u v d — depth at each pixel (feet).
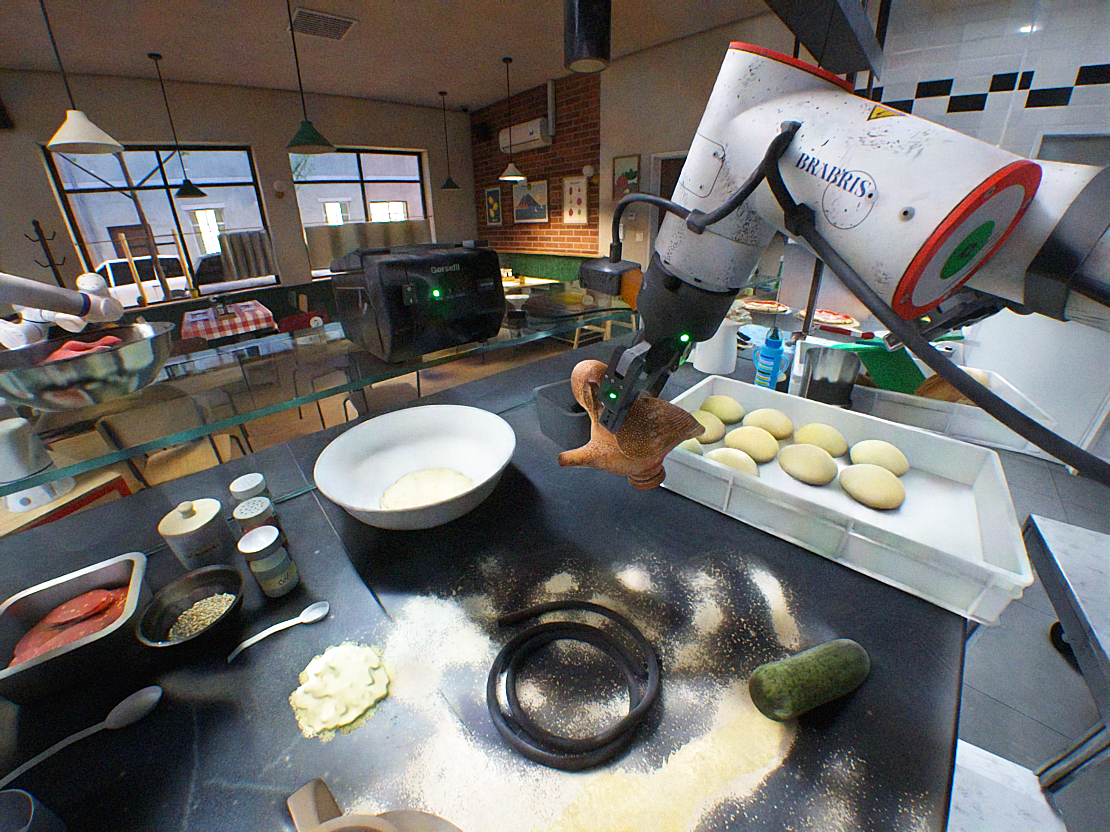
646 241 13.282
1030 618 4.294
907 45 6.918
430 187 17.416
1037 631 4.121
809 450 2.345
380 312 1.334
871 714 1.157
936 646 1.346
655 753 1.115
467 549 1.950
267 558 1.614
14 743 0.989
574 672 1.374
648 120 11.686
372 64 11.210
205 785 0.976
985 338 7.860
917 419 2.897
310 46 9.570
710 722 1.190
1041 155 6.274
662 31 9.734
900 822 0.888
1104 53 5.069
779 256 10.398
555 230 16.094
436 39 9.952
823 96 0.584
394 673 1.353
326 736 1.129
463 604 1.648
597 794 1.013
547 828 0.944
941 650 1.328
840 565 1.766
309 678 1.293
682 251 0.886
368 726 1.179
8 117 8.011
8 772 0.917
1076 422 7.032
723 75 0.691
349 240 15.883
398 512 1.699
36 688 1.101
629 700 1.252
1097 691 1.310
